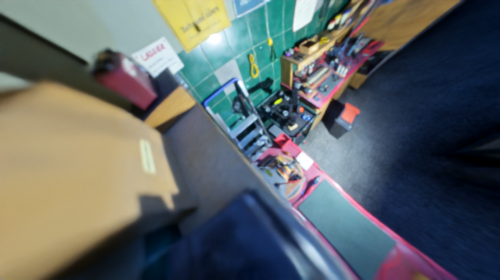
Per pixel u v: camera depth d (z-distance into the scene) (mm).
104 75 227
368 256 662
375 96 1867
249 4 593
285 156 1077
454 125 1479
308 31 1062
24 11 362
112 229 115
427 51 2014
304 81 1339
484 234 1145
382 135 1572
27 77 267
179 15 459
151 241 188
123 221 117
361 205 1301
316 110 1259
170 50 524
